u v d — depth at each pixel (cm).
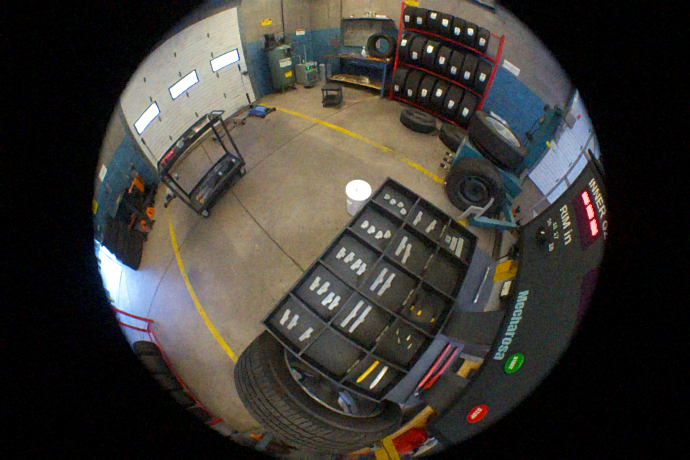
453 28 85.4
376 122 235.3
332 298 39.5
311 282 41.5
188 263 116.5
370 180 173.1
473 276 41.1
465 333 24.2
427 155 199.1
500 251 119.3
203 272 115.0
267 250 132.9
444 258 44.8
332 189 166.3
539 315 7.1
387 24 170.2
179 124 171.6
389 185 57.3
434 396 18.3
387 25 172.7
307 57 327.4
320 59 336.8
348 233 48.0
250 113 262.1
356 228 49.8
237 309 103.2
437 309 35.9
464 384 17.7
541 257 13.0
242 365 22.9
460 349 29.1
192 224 141.0
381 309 38.1
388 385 25.1
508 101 150.4
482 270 41.8
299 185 168.7
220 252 128.0
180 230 135.3
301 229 144.0
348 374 25.7
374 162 187.1
